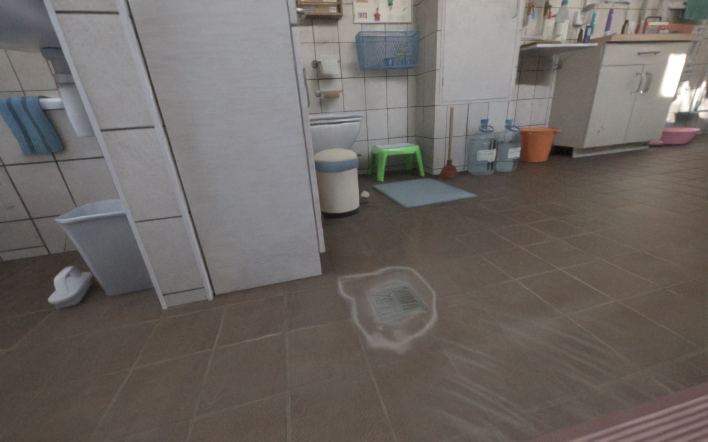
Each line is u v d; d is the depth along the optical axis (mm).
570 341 577
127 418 482
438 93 1816
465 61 1786
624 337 578
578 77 2130
